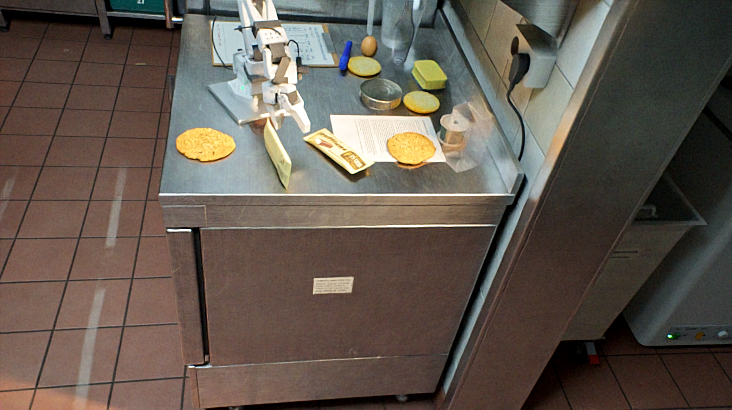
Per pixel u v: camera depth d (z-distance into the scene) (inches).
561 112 44.29
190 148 48.50
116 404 70.12
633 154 44.58
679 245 75.54
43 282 81.01
